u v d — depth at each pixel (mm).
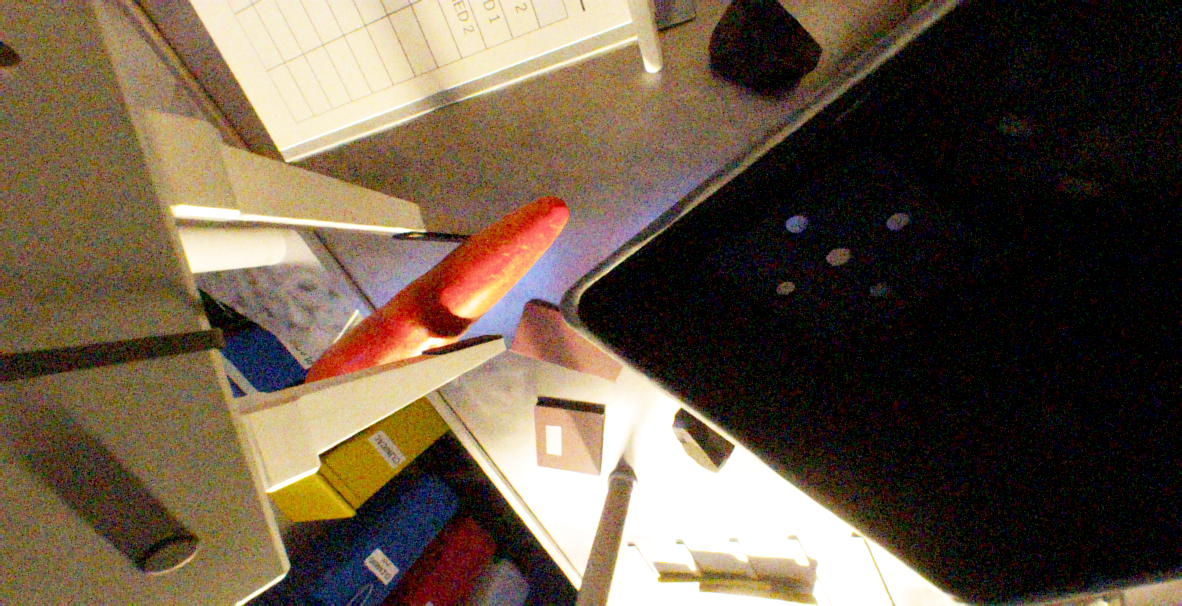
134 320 55
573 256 268
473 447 361
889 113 170
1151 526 104
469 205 268
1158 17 94
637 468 338
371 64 239
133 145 56
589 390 313
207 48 261
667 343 131
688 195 84
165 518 56
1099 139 127
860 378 215
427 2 218
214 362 62
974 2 85
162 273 57
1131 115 115
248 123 278
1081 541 110
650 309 147
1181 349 130
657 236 96
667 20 199
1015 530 122
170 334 57
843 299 236
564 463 342
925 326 211
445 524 1444
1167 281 150
